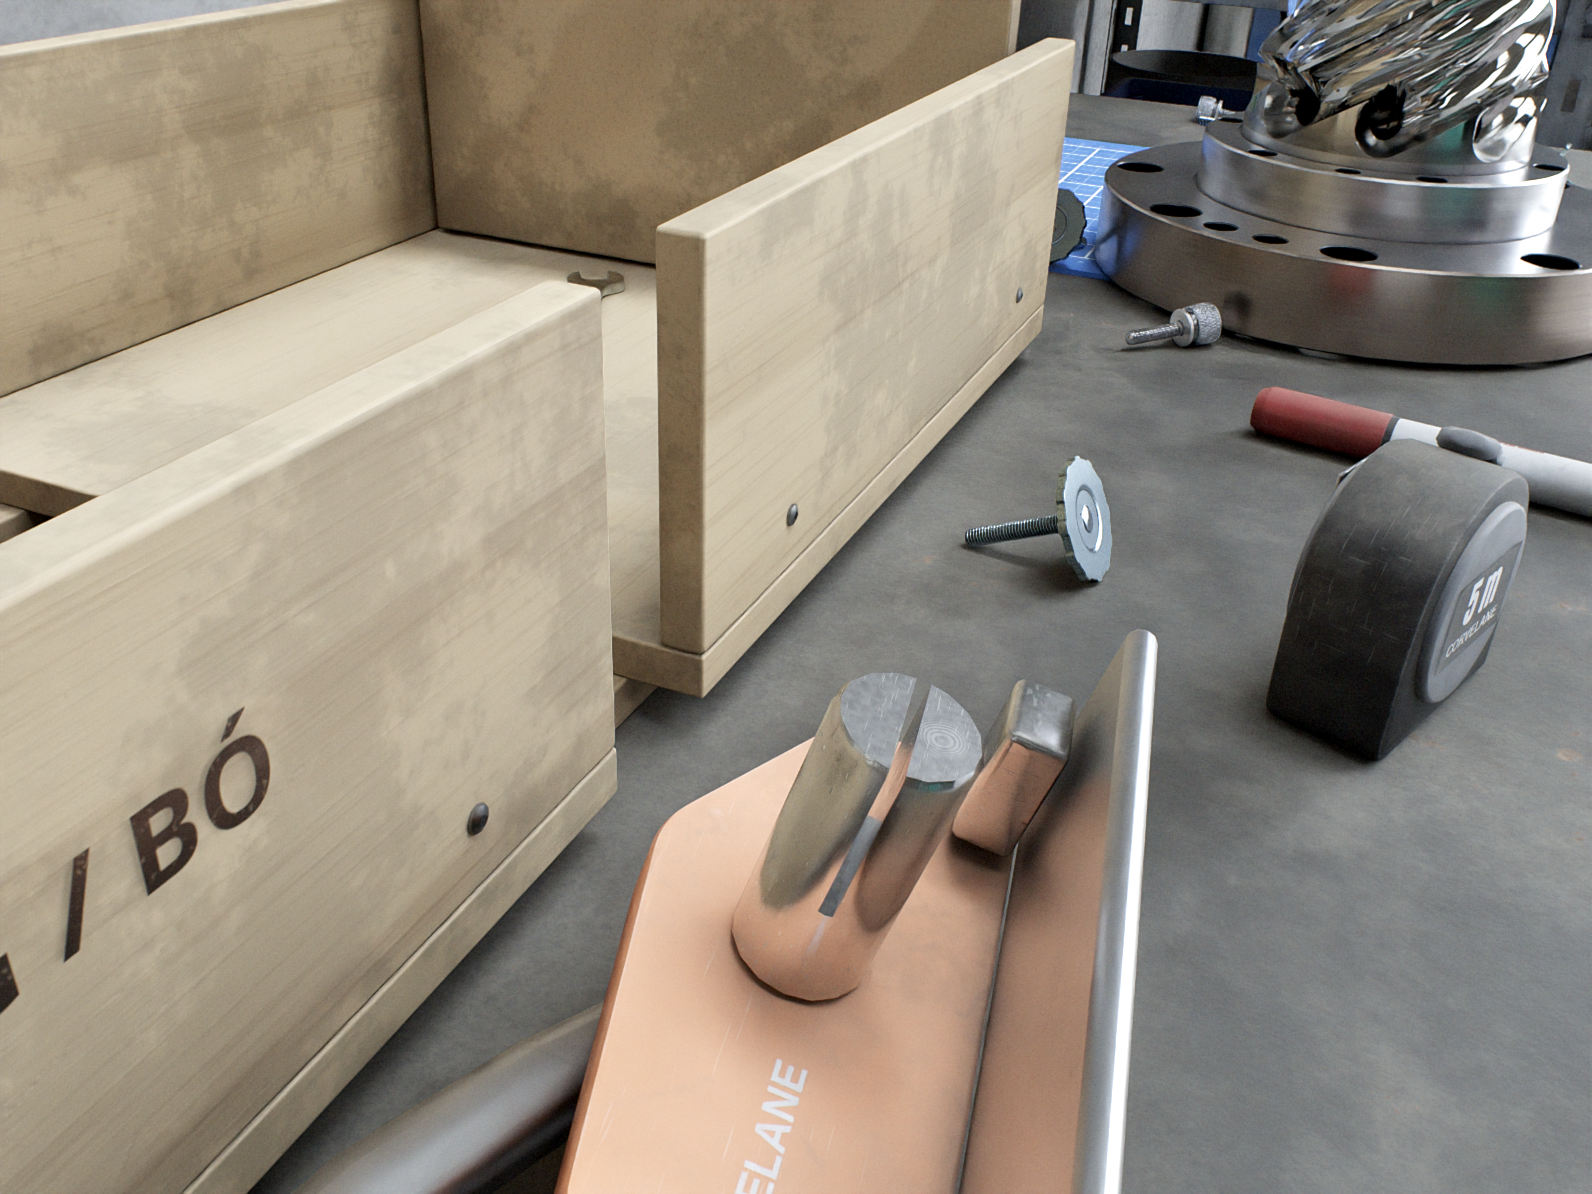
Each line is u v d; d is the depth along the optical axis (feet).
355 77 1.899
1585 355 2.069
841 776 0.672
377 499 0.703
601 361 0.874
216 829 0.650
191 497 0.595
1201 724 1.211
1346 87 2.085
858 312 1.271
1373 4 2.025
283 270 1.858
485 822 0.861
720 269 0.996
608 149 1.944
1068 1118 0.588
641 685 1.196
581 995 0.918
